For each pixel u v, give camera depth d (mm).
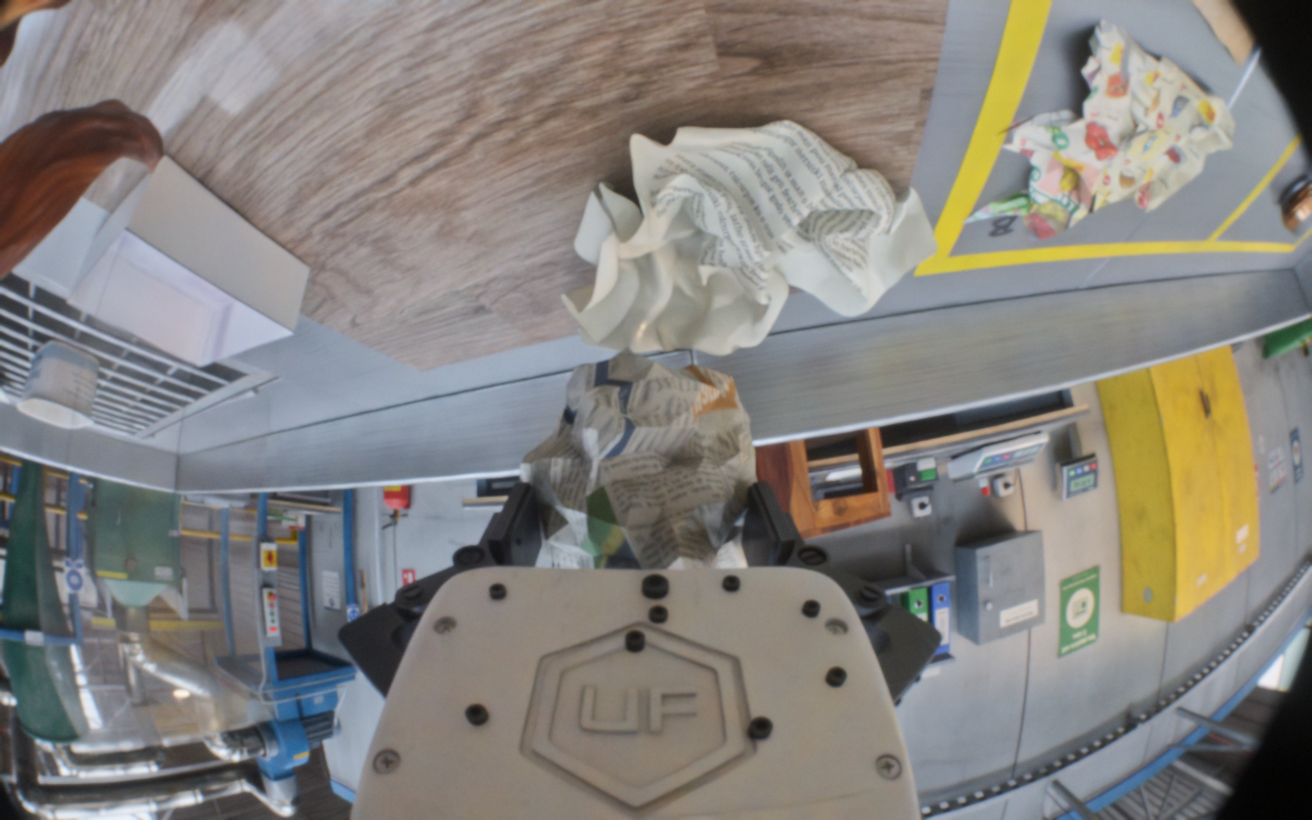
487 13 89
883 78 108
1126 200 126
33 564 608
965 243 199
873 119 127
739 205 150
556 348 322
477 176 153
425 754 53
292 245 169
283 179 130
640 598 91
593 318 209
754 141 130
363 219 164
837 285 211
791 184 140
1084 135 95
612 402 159
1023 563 1234
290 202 143
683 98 125
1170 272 178
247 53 74
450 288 229
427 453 391
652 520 148
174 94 72
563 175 159
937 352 273
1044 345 240
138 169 91
